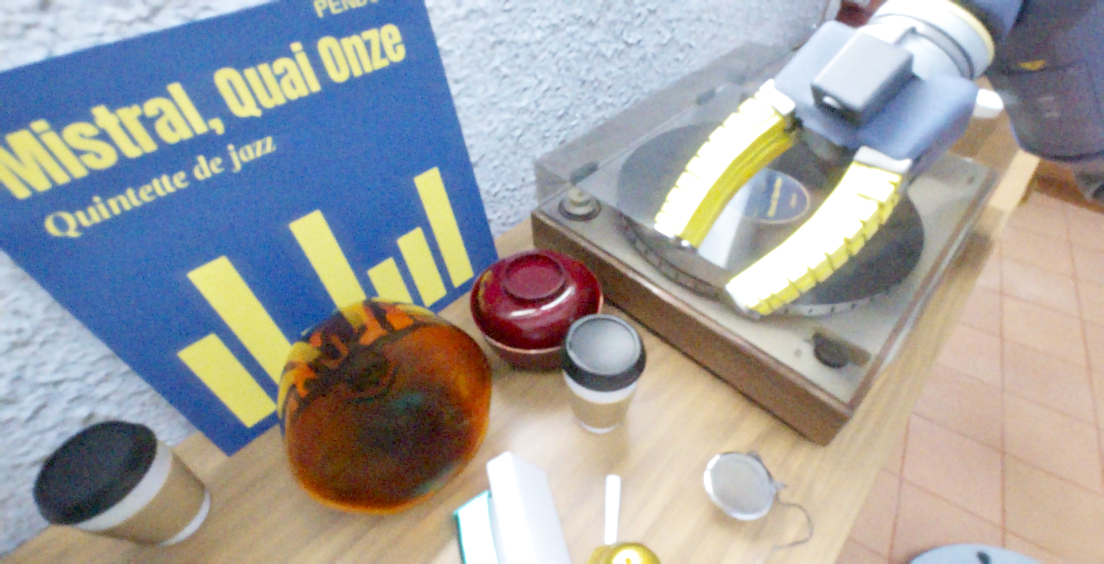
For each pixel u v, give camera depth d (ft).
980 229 1.923
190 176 1.053
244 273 1.203
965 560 3.153
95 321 1.029
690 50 2.420
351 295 1.435
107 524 1.005
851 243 0.847
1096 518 3.431
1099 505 3.491
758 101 0.953
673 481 1.271
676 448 1.333
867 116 0.805
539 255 1.461
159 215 1.040
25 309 1.018
